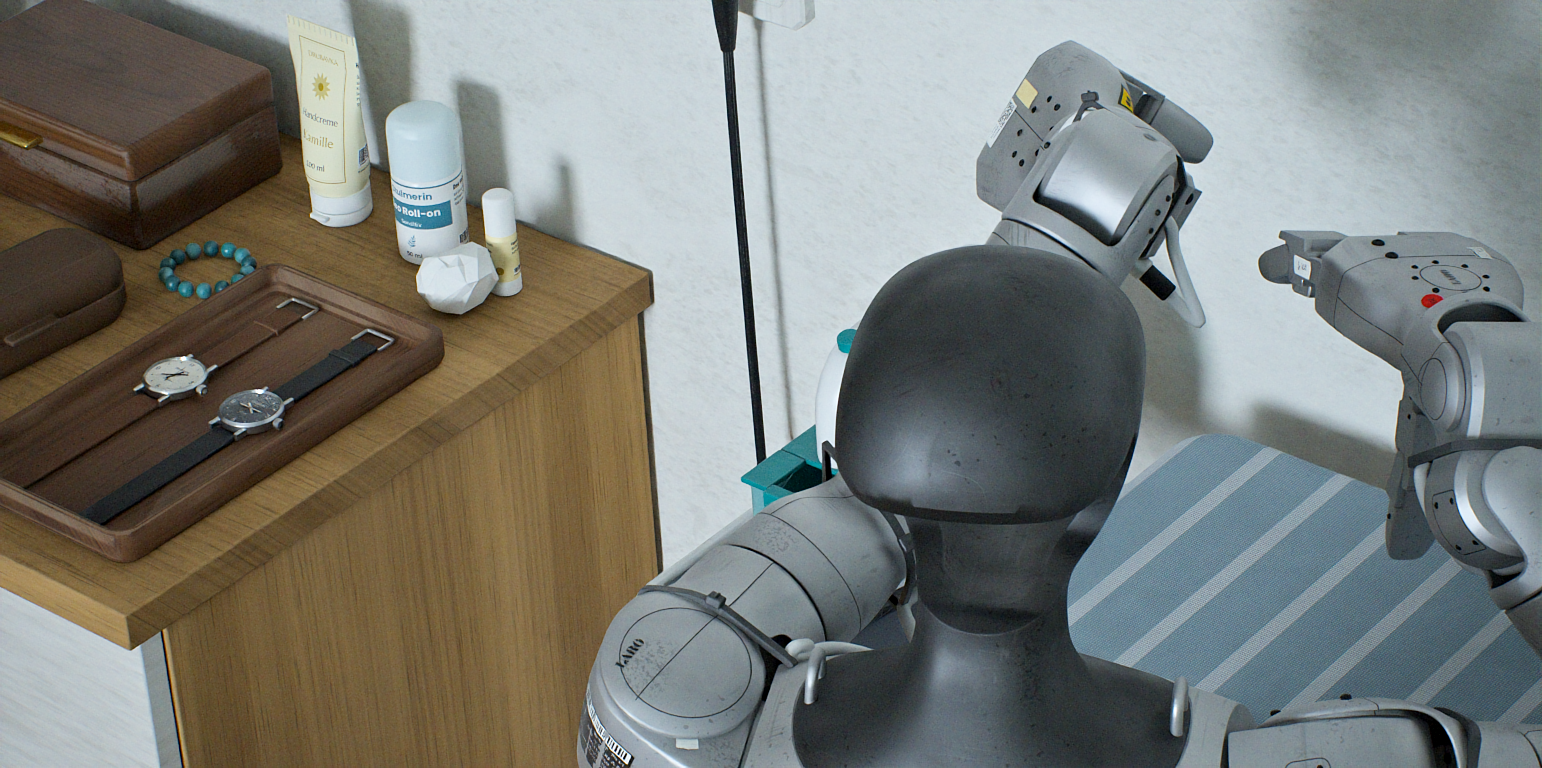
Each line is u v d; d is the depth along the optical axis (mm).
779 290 2509
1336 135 2172
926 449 1505
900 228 2416
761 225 2493
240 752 2419
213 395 2464
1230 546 2157
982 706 1591
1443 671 2058
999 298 1526
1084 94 1845
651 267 2576
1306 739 1612
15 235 2648
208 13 2748
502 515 2548
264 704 2423
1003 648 1587
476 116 2618
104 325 2538
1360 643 2081
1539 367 1734
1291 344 2260
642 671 1654
